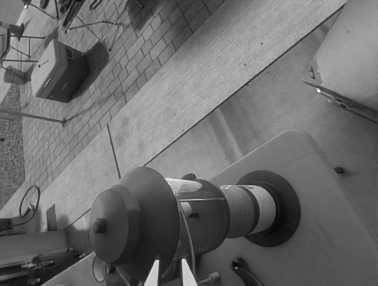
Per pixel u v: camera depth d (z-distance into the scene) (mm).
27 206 3410
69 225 2649
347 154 1158
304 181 566
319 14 1324
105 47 2683
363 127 1133
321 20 1314
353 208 508
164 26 2114
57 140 3106
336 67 917
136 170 348
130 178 340
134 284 552
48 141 3277
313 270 531
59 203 2846
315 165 557
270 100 1432
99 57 2735
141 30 2314
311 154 565
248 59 1559
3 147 4458
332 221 522
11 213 3752
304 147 576
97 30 2851
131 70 2325
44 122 3442
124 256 284
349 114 1175
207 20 1818
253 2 1593
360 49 876
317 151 567
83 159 2645
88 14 3053
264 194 545
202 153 1682
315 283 525
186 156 1766
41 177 3253
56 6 3775
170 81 1974
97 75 2707
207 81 1740
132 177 339
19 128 4062
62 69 2640
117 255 285
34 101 3800
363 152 1121
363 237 485
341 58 910
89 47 2915
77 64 2743
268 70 1465
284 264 569
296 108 1334
